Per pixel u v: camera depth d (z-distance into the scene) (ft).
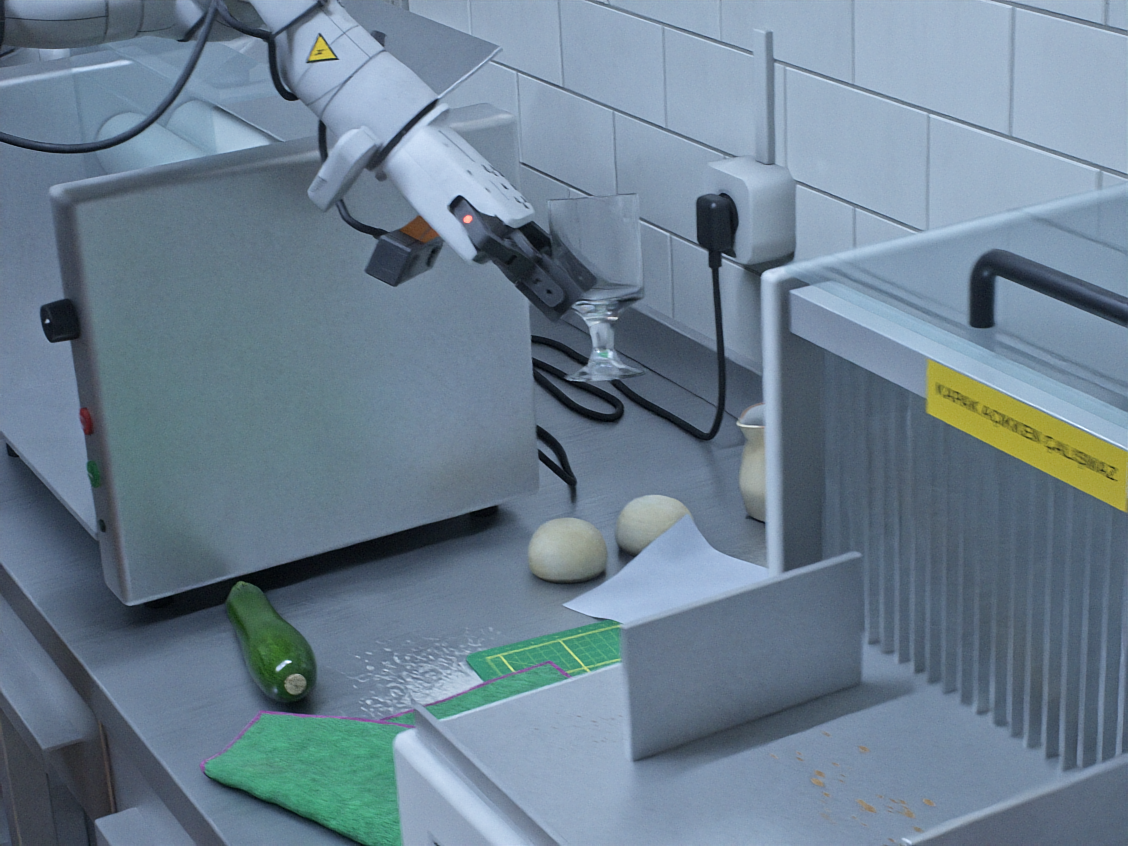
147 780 5.600
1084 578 3.788
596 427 7.187
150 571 6.039
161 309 5.818
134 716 5.656
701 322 7.330
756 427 6.362
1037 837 3.389
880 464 4.231
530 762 4.028
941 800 3.847
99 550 6.547
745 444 6.467
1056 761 3.941
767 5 6.575
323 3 5.448
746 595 4.017
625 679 3.951
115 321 5.768
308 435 6.142
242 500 6.106
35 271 7.025
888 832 3.767
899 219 6.254
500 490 6.501
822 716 4.122
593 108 7.630
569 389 7.491
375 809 5.069
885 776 3.925
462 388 6.332
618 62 7.411
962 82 5.875
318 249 5.981
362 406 6.195
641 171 7.445
